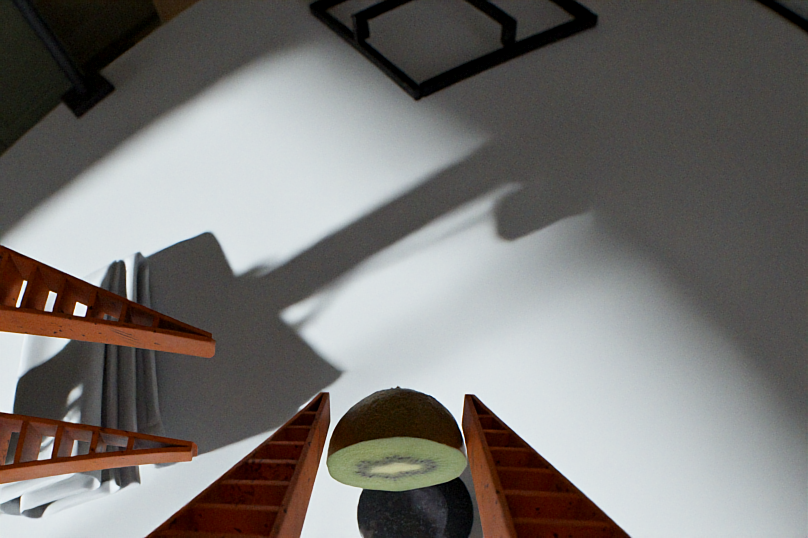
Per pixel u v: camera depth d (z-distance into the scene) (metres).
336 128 0.404
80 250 0.467
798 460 0.263
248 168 0.424
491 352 0.336
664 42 0.324
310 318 0.380
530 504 0.128
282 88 0.431
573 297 0.324
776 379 0.274
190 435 0.394
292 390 0.375
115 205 0.464
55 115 0.531
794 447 0.265
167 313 0.421
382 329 0.362
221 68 0.461
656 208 0.313
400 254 0.367
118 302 0.189
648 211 0.315
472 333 0.342
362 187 0.386
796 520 0.259
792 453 0.265
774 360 0.275
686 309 0.299
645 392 0.301
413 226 0.368
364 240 0.378
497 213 0.349
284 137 0.419
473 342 0.341
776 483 0.267
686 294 0.300
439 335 0.349
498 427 0.166
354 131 0.398
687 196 0.306
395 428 0.180
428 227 0.364
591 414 0.311
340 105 0.408
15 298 0.197
